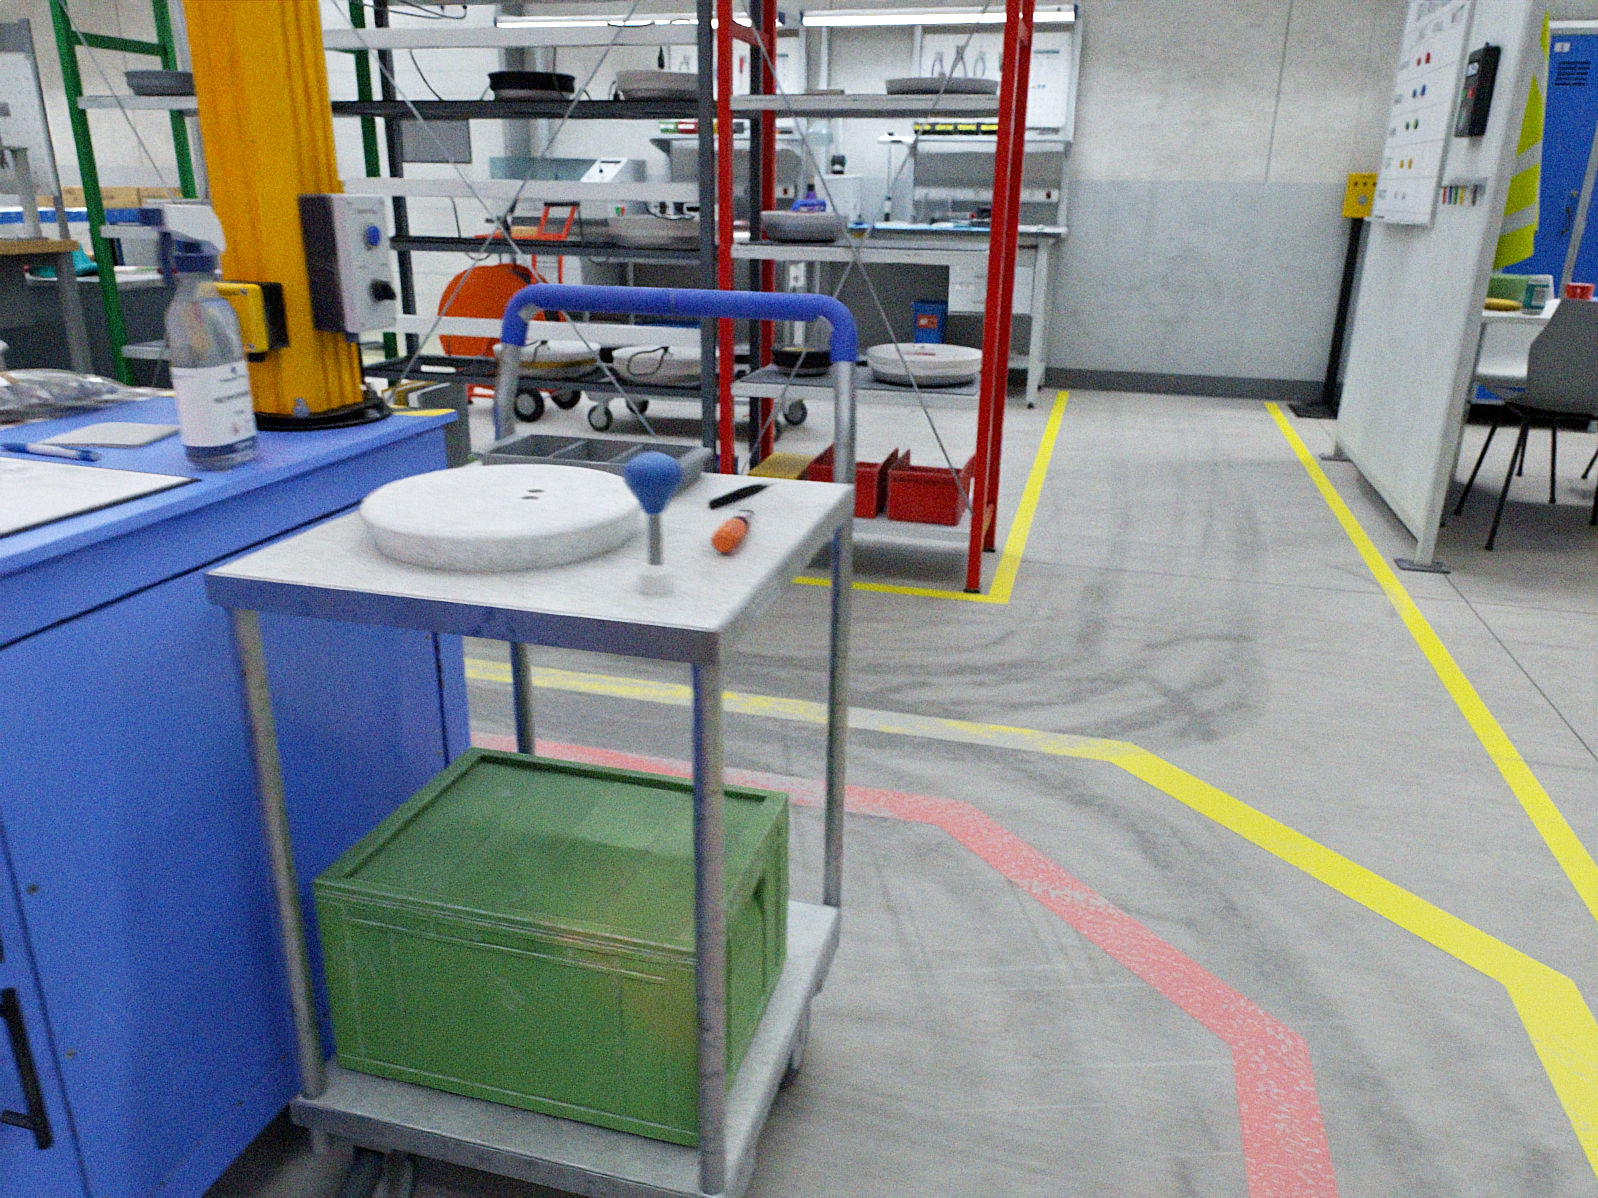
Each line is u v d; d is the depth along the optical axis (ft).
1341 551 12.378
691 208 21.530
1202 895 6.286
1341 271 20.386
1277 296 20.777
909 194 21.591
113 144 25.990
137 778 3.444
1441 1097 4.910
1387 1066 5.078
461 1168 4.478
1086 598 10.832
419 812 4.135
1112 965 5.706
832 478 11.093
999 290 10.008
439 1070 3.829
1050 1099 4.861
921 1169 4.505
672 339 11.046
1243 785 7.459
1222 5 19.600
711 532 3.668
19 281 12.228
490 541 3.210
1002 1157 4.567
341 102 11.555
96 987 3.376
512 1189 4.388
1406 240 13.675
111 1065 3.460
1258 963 5.740
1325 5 19.221
